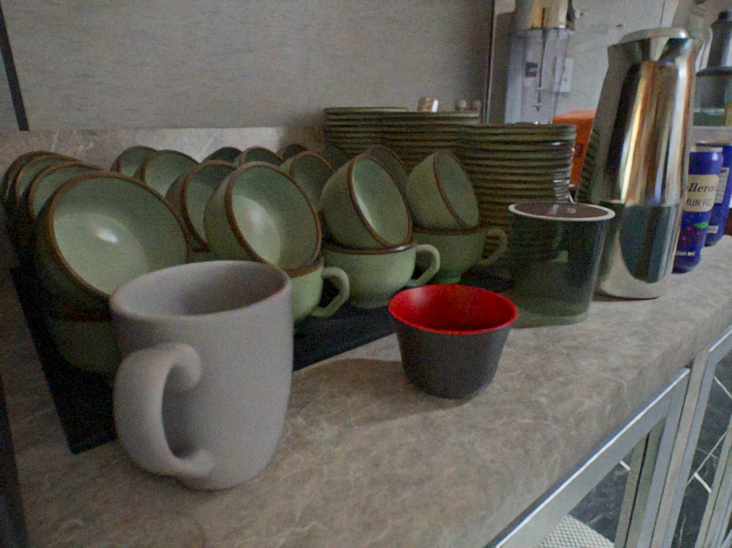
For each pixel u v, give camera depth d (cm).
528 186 52.9
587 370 35.1
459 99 106.3
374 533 21.4
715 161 52.4
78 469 25.5
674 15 166.1
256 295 27.0
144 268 34.5
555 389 32.7
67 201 30.5
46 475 25.0
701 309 46.1
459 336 27.8
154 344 19.8
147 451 17.3
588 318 44.2
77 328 27.6
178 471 19.1
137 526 21.9
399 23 90.7
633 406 36.2
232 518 22.3
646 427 44.2
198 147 69.9
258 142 75.8
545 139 51.5
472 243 47.9
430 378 30.2
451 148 62.7
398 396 32.0
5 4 54.3
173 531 21.6
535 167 52.4
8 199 42.1
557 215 40.4
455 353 28.7
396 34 90.9
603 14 136.3
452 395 30.5
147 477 24.9
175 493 23.8
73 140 59.8
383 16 88.0
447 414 30.0
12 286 53.5
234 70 72.8
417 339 29.2
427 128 61.6
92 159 61.6
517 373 34.8
